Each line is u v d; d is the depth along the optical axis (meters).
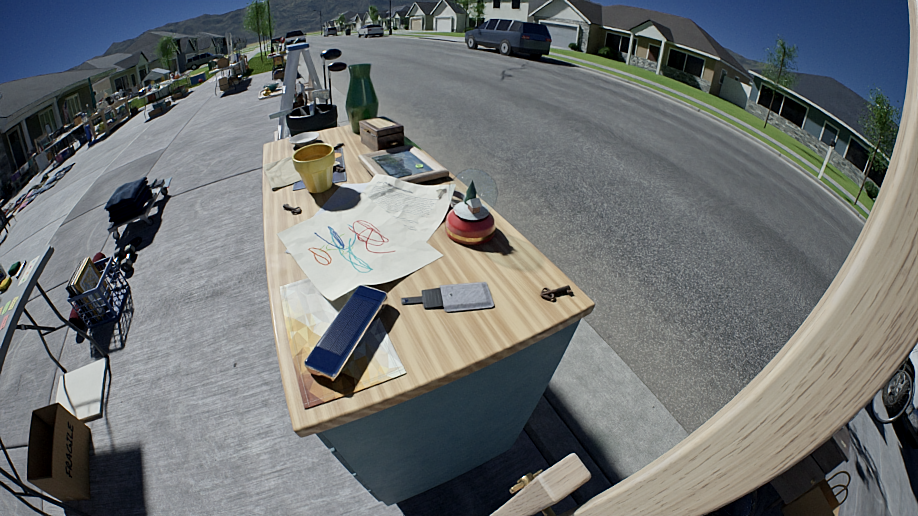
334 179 0.810
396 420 0.460
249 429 1.080
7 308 0.457
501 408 0.652
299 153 0.731
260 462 0.985
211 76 12.890
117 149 4.400
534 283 0.545
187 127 4.655
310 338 0.442
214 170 2.949
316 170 0.700
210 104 6.107
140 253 1.873
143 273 1.710
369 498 0.943
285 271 0.547
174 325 1.422
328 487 0.956
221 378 1.236
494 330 0.469
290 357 0.417
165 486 0.796
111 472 0.733
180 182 2.783
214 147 3.539
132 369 1.163
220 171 2.916
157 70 9.580
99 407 0.926
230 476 0.914
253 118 4.478
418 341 0.451
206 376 1.230
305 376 0.395
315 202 0.727
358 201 0.721
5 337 0.378
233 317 1.511
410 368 0.418
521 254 0.603
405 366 0.420
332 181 0.802
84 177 3.442
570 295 0.526
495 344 0.451
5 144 4.050
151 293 1.580
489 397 0.574
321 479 0.976
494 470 1.042
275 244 0.605
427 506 0.936
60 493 0.452
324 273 0.544
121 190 1.949
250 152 3.274
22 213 2.713
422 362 0.425
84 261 1.265
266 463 0.987
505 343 0.452
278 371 1.306
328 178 0.748
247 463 0.971
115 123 6.568
